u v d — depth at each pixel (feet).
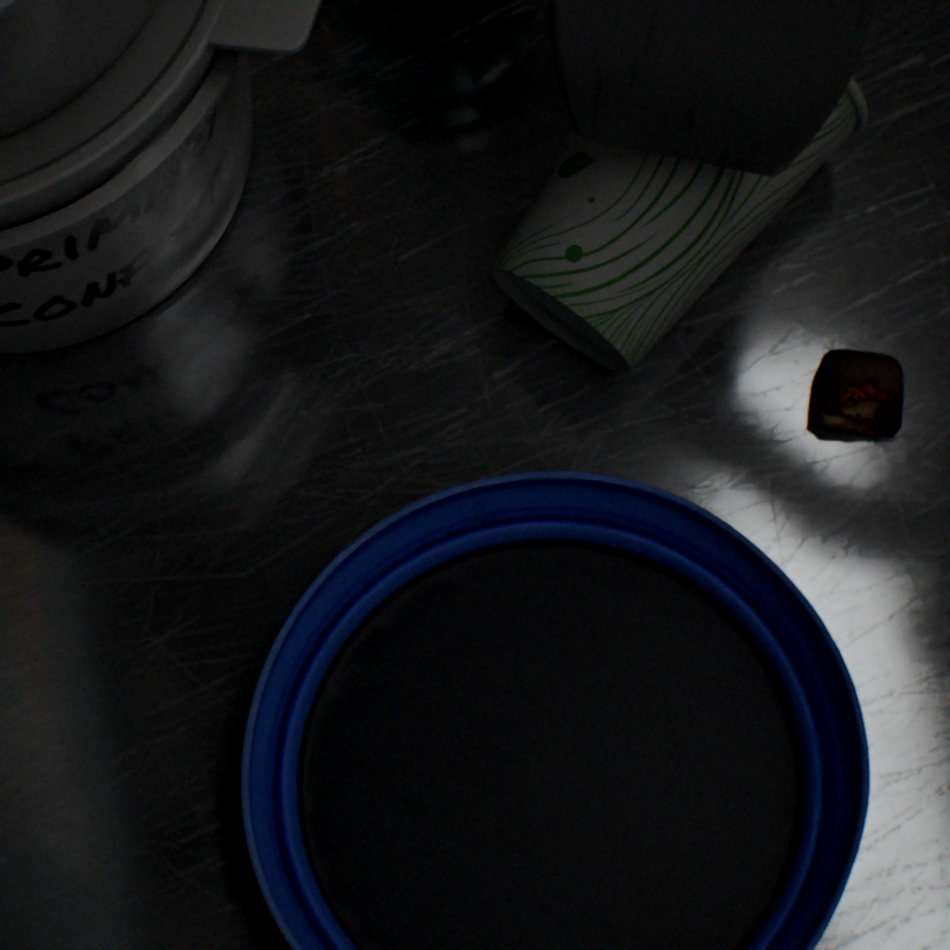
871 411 2.141
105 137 1.859
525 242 2.117
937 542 2.123
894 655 2.089
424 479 2.207
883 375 2.146
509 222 2.293
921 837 2.024
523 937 2.024
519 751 2.080
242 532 2.209
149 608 2.192
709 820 2.042
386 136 2.344
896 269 2.227
